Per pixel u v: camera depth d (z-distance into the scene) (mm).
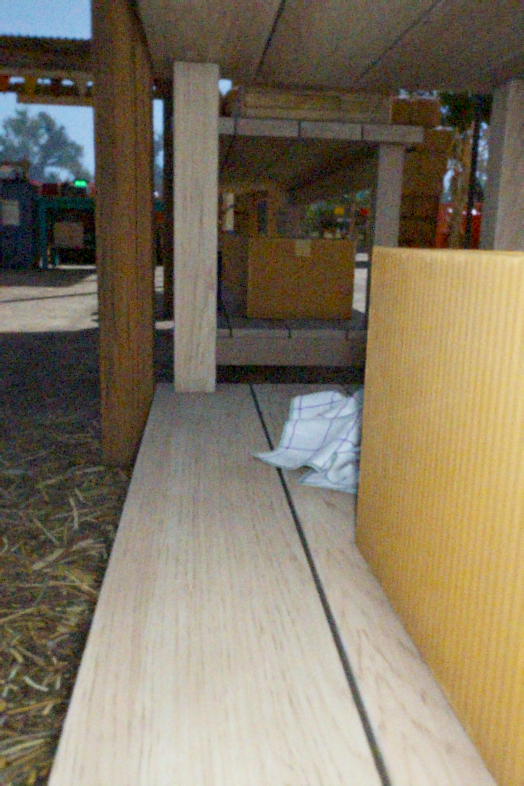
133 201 1238
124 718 329
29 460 1370
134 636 396
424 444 377
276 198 4286
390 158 1654
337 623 417
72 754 305
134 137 1215
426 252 374
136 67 1190
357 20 721
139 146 1219
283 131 1569
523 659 271
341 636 404
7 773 582
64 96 9794
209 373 1007
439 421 356
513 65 885
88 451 1436
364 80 994
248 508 586
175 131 929
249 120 1557
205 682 357
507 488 284
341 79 992
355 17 712
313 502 604
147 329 1291
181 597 440
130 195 1236
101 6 1164
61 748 309
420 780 296
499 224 999
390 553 437
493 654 296
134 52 1184
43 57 7251
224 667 370
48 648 755
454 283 337
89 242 8333
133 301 1277
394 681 362
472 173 6152
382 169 1658
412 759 308
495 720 295
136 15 1172
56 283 5911
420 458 384
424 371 377
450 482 342
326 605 447
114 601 433
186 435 793
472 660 317
